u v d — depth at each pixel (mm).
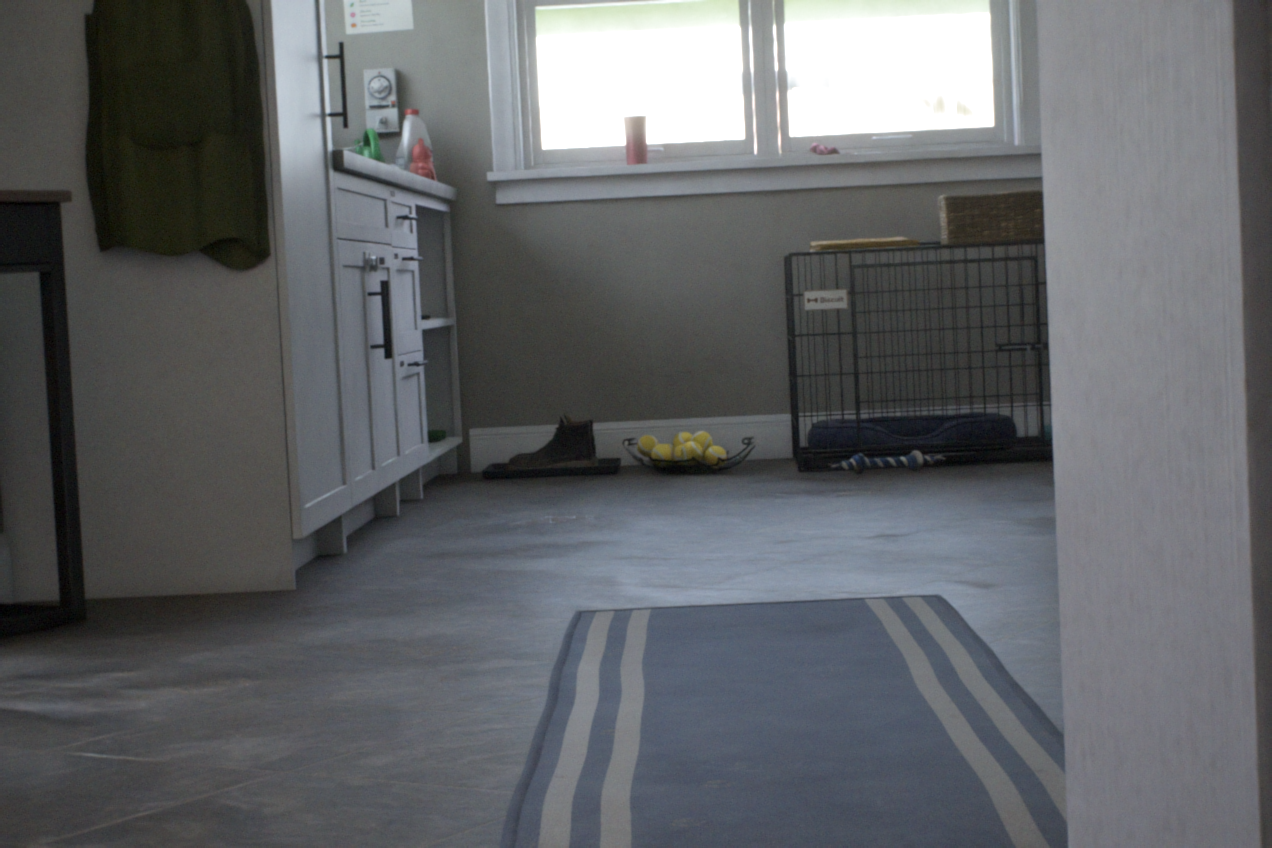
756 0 7829
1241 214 494
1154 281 539
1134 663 563
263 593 4848
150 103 4778
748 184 7768
